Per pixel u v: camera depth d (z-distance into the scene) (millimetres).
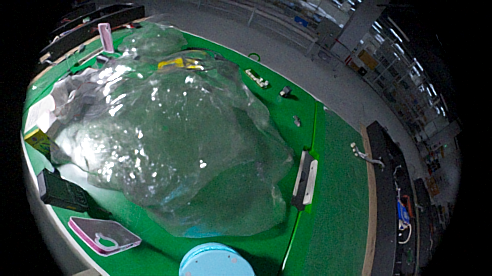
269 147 435
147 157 307
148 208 255
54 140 206
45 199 82
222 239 273
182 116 394
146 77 424
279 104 557
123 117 329
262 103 526
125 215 227
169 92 422
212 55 603
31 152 145
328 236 341
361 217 413
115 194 238
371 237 375
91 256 146
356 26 4013
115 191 241
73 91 235
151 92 400
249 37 2940
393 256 253
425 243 407
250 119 467
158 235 235
